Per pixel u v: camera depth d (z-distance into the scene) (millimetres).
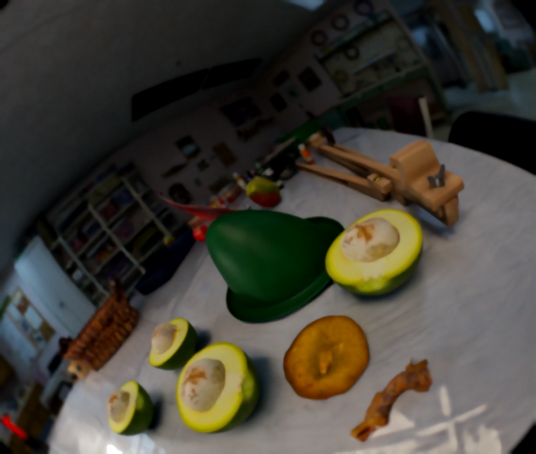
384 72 1950
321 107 3171
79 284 1689
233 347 168
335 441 74
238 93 3508
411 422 54
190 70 1762
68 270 1631
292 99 3385
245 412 106
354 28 1651
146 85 1468
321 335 162
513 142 106
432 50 2073
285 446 87
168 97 2038
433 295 122
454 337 81
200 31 1158
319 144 768
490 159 143
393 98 633
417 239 131
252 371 139
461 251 125
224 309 328
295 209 507
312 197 500
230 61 2105
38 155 864
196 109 2976
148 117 2128
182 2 679
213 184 2825
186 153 2850
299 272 242
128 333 493
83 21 310
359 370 113
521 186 79
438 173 129
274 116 3987
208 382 125
